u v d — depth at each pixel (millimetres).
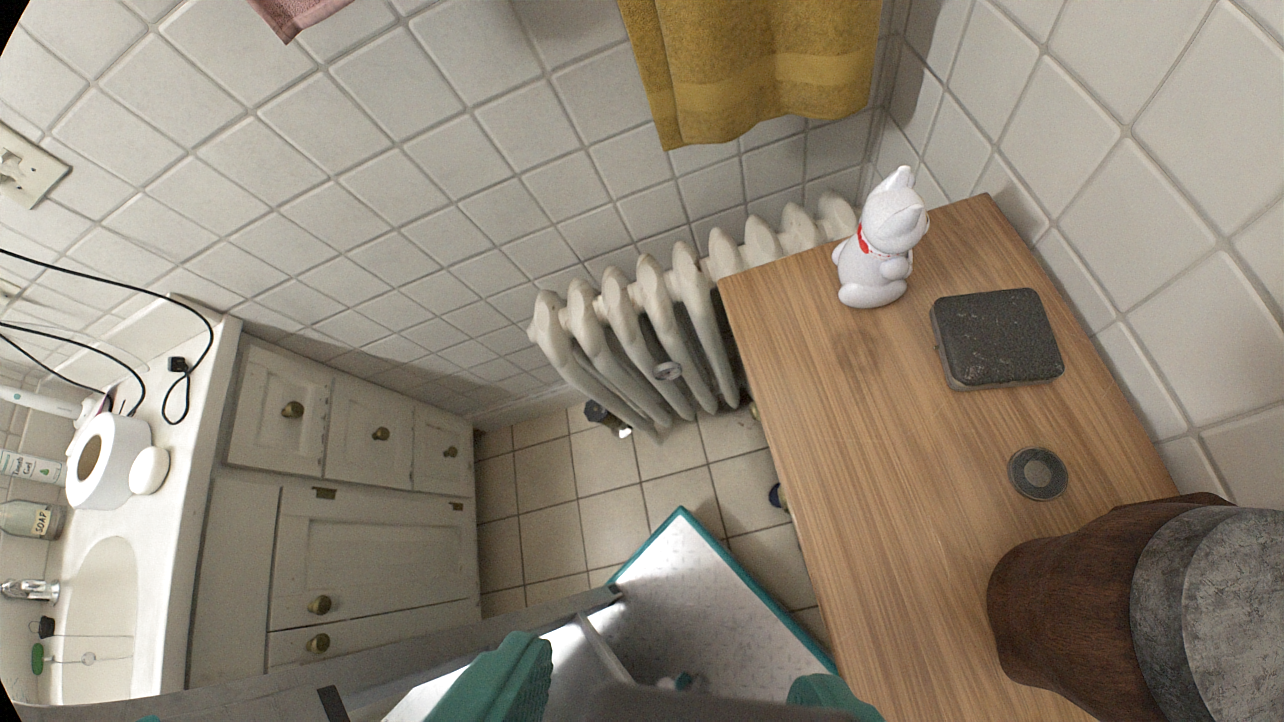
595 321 678
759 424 1195
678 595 959
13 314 528
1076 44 284
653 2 359
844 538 343
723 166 648
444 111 479
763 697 845
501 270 749
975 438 344
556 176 599
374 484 890
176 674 465
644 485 1217
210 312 650
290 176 498
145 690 444
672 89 438
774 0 375
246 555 612
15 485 583
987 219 408
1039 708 269
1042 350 335
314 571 713
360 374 947
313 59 394
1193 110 221
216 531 582
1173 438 303
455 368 1020
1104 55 266
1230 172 211
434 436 1122
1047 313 362
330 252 621
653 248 787
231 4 331
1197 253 248
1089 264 343
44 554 600
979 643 294
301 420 779
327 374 855
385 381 1000
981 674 286
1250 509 153
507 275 765
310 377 815
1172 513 181
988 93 393
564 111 515
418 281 724
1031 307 349
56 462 629
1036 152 361
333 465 809
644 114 542
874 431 367
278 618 626
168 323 629
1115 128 279
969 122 435
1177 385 289
